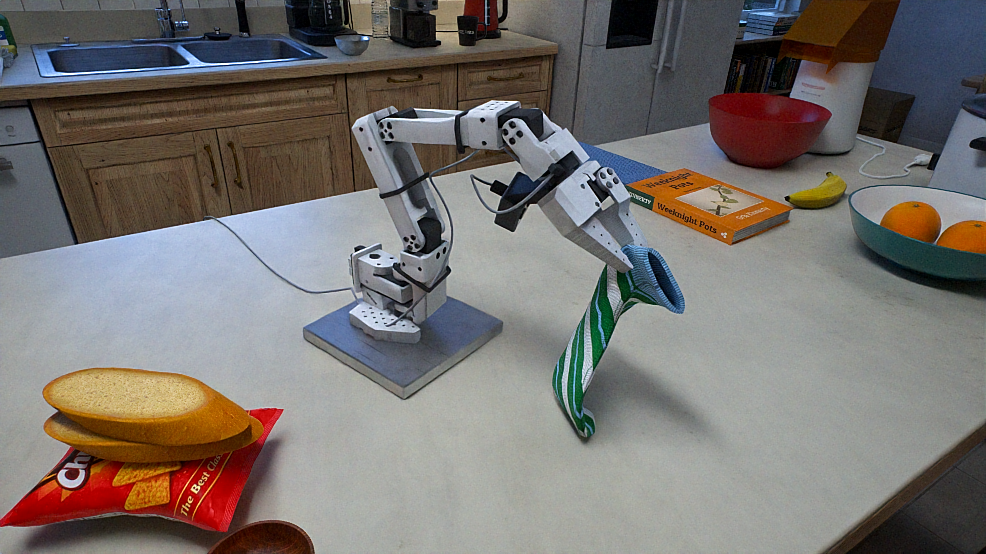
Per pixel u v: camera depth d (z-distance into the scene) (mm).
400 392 651
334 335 720
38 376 668
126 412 479
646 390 681
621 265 563
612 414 646
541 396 666
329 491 547
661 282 568
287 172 2240
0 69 1741
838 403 675
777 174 1302
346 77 2210
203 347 720
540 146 538
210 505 478
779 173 1308
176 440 476
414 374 664
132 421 471
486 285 865
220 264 890
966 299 879
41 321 755
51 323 752
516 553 500
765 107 1425
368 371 676
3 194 1814
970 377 724
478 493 551
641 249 538
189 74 1905
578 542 511
